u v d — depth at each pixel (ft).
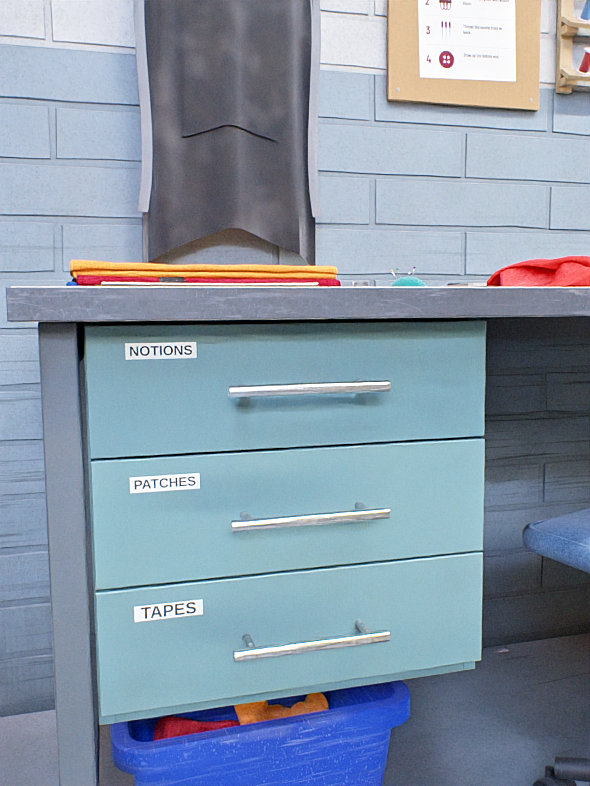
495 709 4.465
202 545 2.440
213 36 4.166
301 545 2.533
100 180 4.283
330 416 2.516
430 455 2.630
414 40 4.655
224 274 3.515
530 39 4.866
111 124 4.270
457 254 4.926
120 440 2.336
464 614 2.730
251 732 3.119
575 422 5.299
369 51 4.634
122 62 4.251
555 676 4.864
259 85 4.293
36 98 4.151
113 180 4.302
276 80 4.299
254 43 4.265
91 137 4.248
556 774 3.504
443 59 4.716
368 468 2.572
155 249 4.285
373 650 2.645
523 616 5.339
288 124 4.353
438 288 2.410
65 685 2.319
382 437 2.574
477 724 4.303
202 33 4.165
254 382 2.433
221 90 4.193
